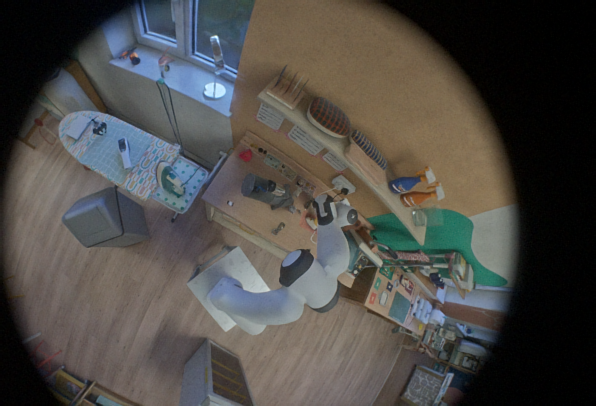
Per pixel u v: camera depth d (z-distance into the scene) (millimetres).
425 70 292
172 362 1561
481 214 528
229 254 995
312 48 429
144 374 1442
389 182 712
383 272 1504
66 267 1300
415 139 522
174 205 919
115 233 983
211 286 950
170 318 1617
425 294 1809
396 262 1606
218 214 1641
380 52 331
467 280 797
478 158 373
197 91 886
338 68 458
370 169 628
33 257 1144
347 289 1734
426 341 1862
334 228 559
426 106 386
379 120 558
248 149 1019
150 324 1546
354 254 1129
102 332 1362
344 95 547
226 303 594
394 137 580
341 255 455
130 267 1544
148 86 930
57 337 1149
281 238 1091
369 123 598
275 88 549
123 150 781
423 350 2221
